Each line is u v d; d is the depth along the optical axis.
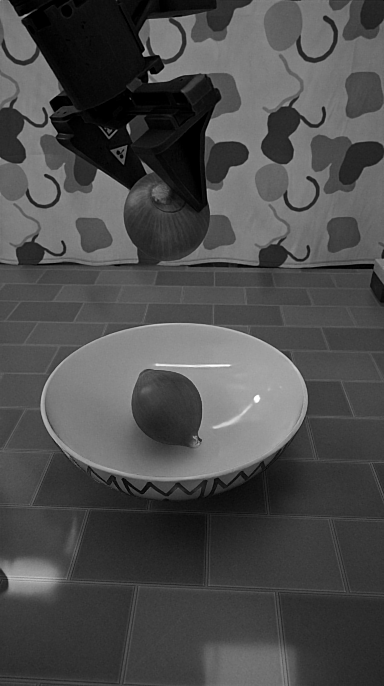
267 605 0.383
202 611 0.379
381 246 0.982
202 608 0.381
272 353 0.533
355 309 0.825
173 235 0.378
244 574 0.406
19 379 0.655
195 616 0.376
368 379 0.648
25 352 0.714
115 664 0.347
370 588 0.394
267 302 0.851
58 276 0.960
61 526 0.449
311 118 0.855
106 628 0.369
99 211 0.956
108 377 0.558
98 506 0.469
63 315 0.815
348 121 0.866
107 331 0.767
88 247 0.991
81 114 0.333
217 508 0.465
